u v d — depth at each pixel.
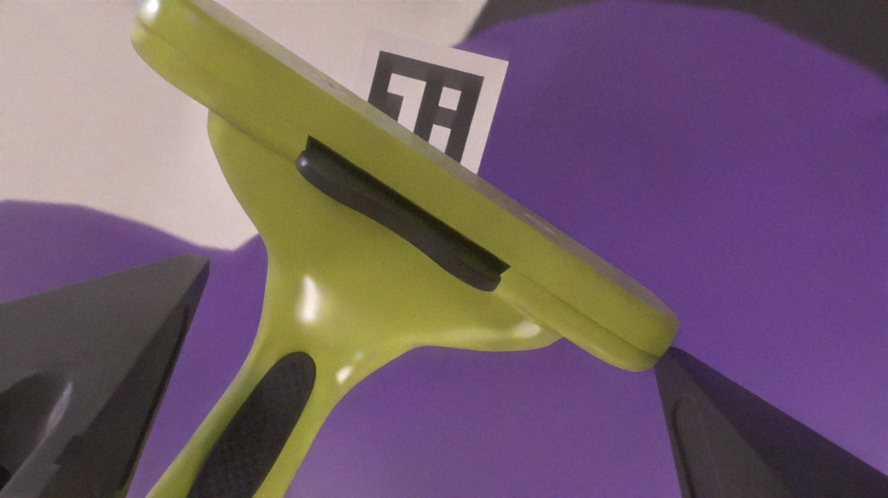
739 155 0.146
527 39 0.158
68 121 0.205
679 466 0.113
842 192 0.140
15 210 0.216
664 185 0.151
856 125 0.138
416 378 0.176
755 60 0.143
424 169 0.095
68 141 0.206
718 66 0.145
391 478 0.182
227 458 0.101
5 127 0.214
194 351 0.199
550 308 0.099
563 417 0.164
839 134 0.139
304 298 0.104
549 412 0.165
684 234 0.151
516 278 0.098
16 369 0.071
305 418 0.107
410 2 0.166
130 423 0.081
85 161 0.205
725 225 0.148
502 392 0.169
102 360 0.076
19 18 0.208
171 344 0.099
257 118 0.093
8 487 0.056
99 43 0.199
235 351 0.194
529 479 0.169
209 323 0.196
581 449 0.164
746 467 0.097
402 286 0.100
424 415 0.177
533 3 0.157
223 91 0.092
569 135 0.157
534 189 0.161
